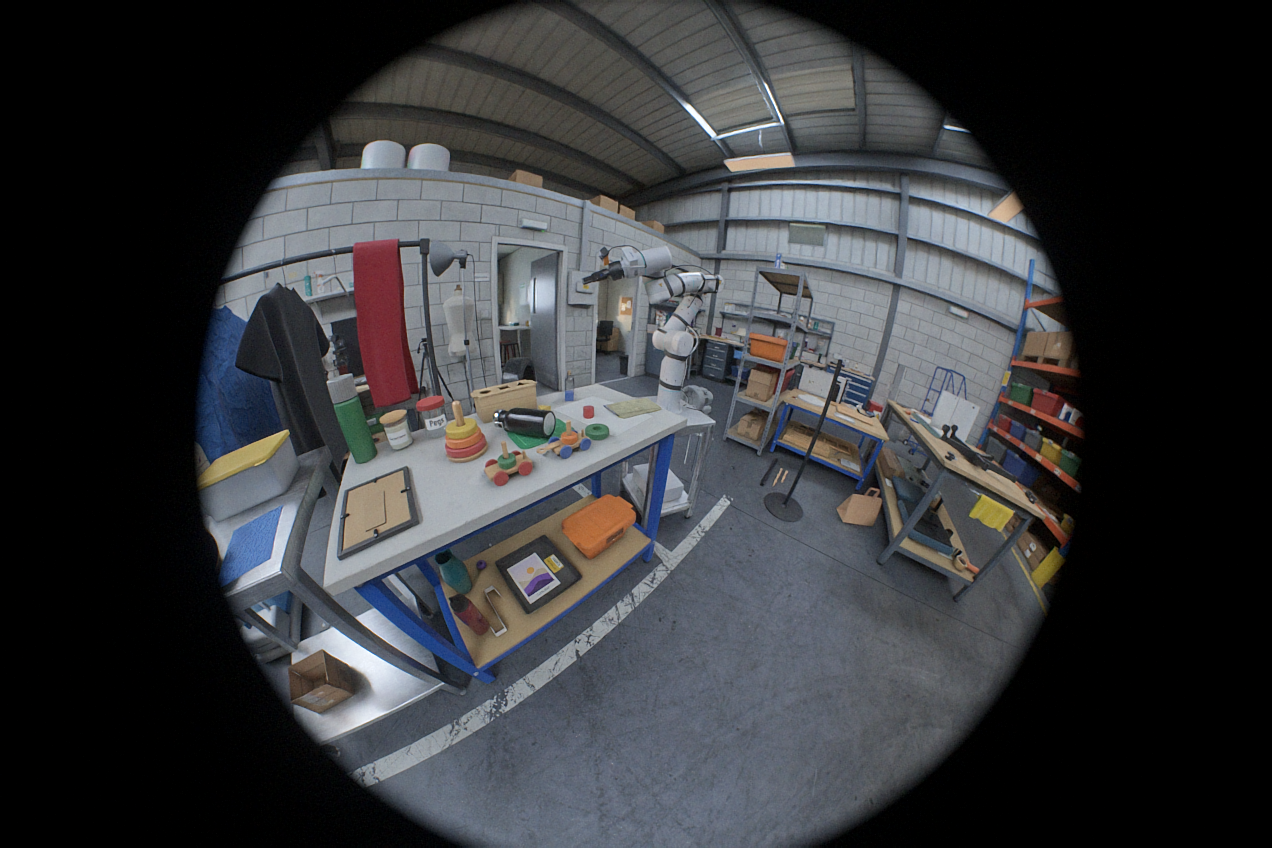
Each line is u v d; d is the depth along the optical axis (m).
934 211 1.555
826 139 1.984
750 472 2.107
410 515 0.341
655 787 0.344
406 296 1.637
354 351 1.340
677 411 1.298
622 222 3.114
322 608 0.182
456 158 2.552
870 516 1.453
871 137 1.444
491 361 2.645
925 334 2.455
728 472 2.087
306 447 0.384
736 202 3.999
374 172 0.797
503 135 2.337
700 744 0.479
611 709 0.597
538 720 0.517
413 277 1.610
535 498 0.482
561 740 0.468
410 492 0.386
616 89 1.771
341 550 0.224
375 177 0.833
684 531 1.468
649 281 0.938
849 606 0.921
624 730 0.529
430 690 0.400
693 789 0.331
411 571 0.911
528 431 0.627
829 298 3.490
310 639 0.289
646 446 0.791
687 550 1.336
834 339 3.684
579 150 3.363
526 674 0.666
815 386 2.496
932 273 2.076
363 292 0.481
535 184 2.368
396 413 0.514
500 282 4.527
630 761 0.427
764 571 1.198
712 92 1.706
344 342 1.163
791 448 2.284
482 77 1.046
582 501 1.331
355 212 0.879
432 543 0.325
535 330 3.659
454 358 2.286
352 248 0.390
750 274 4.347
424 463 0.493
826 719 0.465
